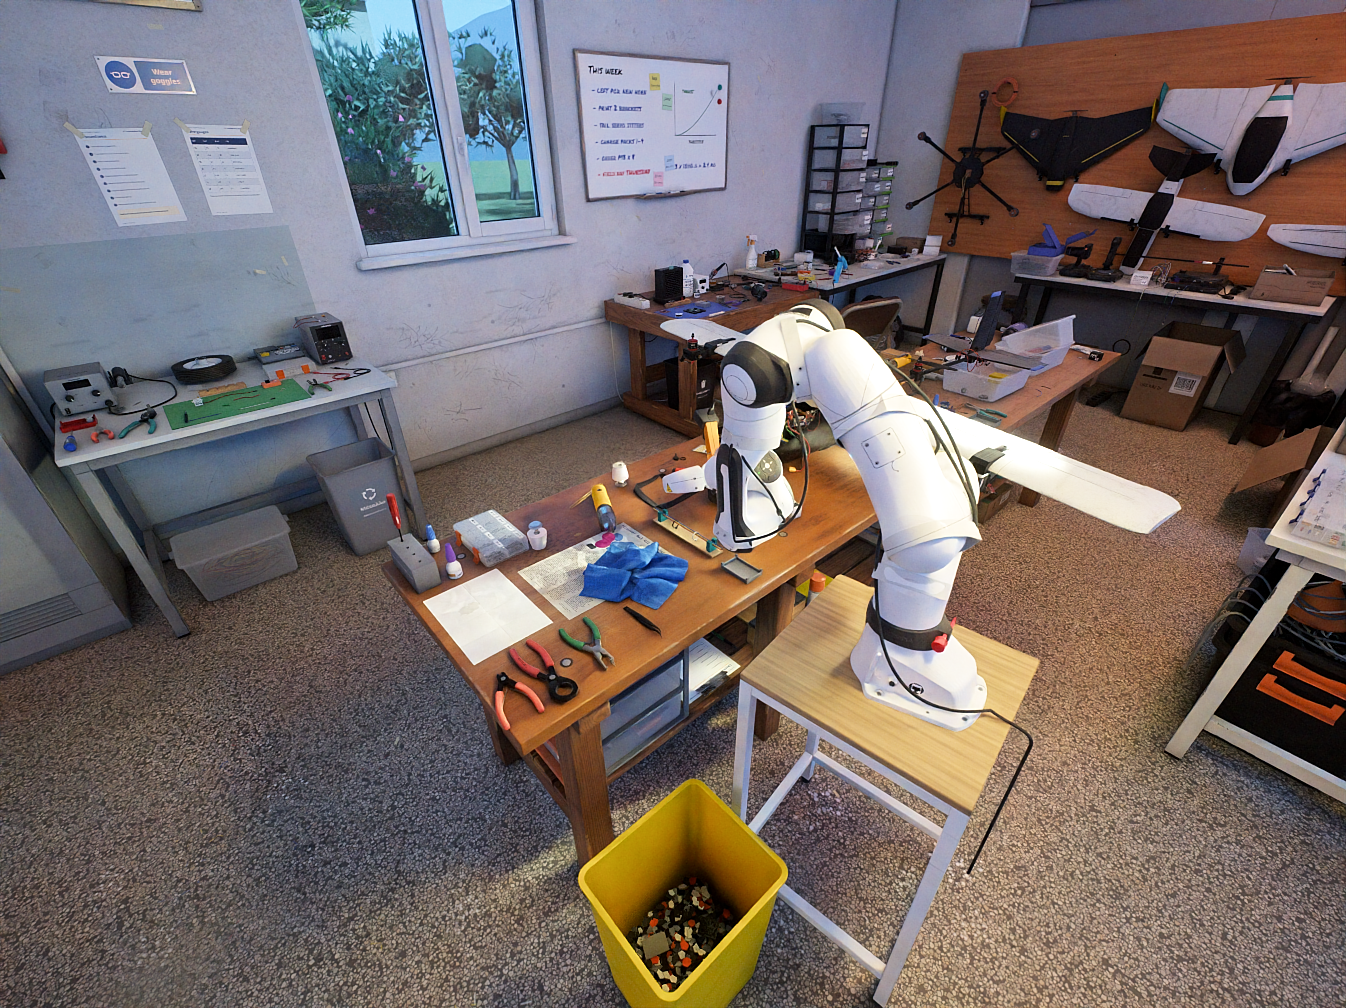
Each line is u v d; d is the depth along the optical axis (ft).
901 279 16.376
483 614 3.914
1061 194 12.911
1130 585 7.710
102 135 6.662
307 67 7.580
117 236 7.052
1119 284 11.677
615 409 13.038
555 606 3.970
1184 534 8.667
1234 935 4.339
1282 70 10.035
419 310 9.642
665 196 11.603
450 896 4.645
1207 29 10.493
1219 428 11.735
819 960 4.247
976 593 7.621
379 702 6.275
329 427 9.436
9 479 6.042
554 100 9.749
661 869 4.097
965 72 13.413
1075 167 12.422
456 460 11.051
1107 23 11.642
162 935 4.445
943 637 3.052
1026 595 7.573
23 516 6.220
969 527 2.625
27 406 7.078
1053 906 4.520
